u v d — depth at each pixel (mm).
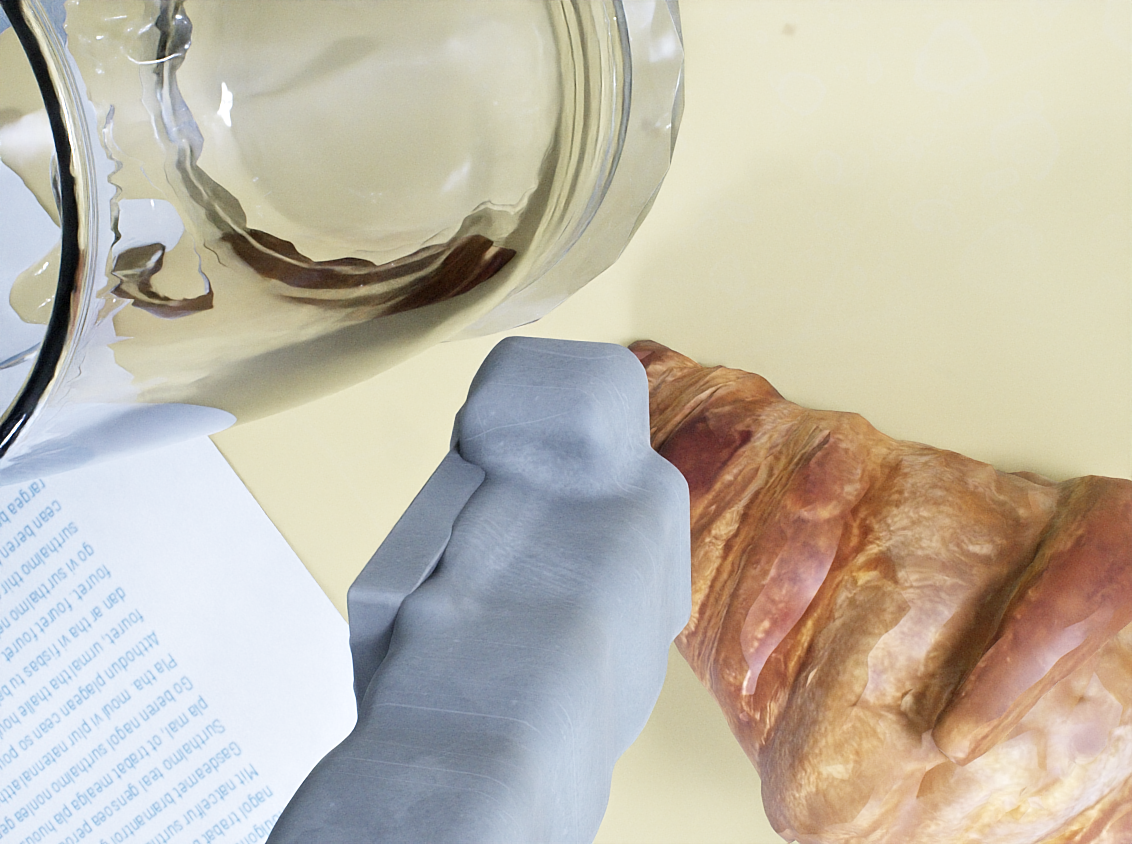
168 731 442
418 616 183
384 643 187
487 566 192
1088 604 321
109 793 450
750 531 346
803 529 343
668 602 207
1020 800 328
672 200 382
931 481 343
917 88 363
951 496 341
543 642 180
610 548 194
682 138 379
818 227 374
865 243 371
